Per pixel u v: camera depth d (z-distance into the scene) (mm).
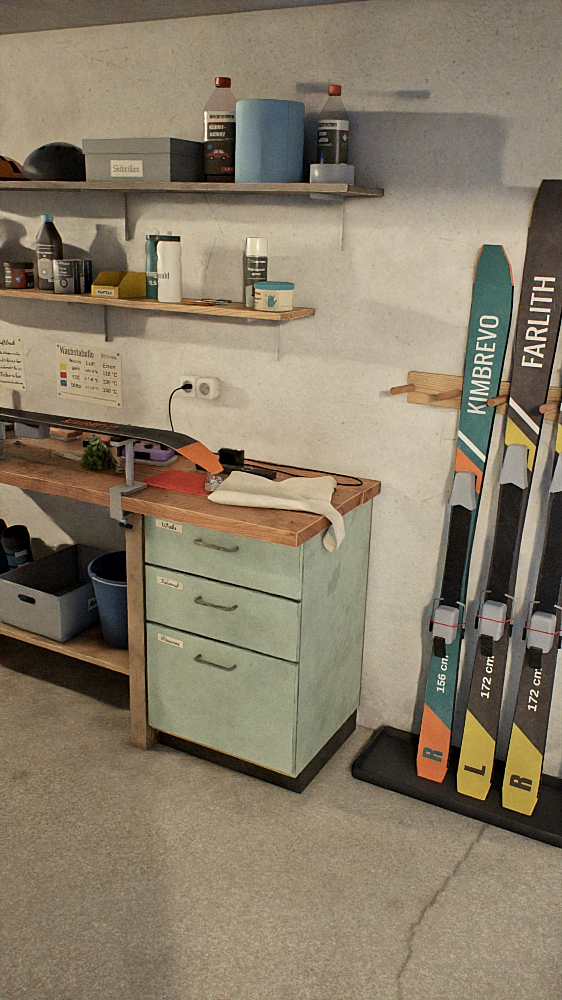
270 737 2463
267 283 2437
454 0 2193
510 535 2363
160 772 2620
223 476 2628
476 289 2340
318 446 2709
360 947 2007
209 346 2806
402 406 2542
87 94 2781
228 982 1903
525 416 2314
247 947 1997
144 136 2721
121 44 2676
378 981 1918
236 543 2344
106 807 2457
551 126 2162
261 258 2527
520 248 2271
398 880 2217
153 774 2610
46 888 2153
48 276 2900
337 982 1912
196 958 1962
